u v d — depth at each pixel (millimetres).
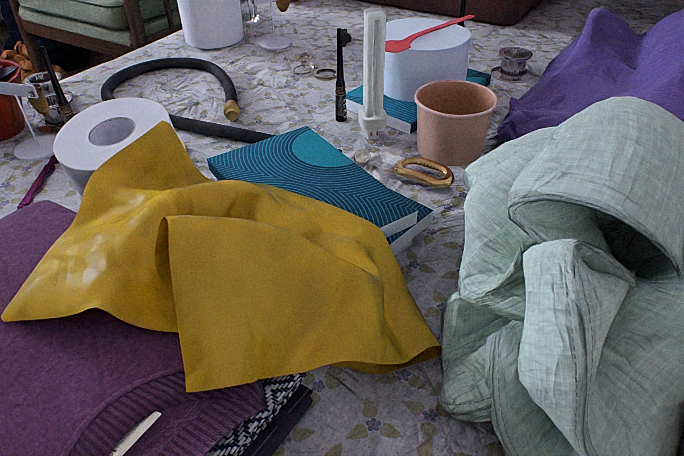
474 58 892
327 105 769
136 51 958
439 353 419
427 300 469
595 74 709
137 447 300
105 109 527
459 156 626
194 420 314
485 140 683
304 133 610
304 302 370
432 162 609
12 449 289
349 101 744
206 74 866
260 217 452
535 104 687
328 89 811
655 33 717
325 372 413
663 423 261
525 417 329
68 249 381
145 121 508
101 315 361
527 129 628
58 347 342
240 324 328
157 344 344
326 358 356
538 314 283
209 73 869
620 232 382
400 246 496
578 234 315
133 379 326
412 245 525
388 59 707
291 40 980
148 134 475
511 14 988
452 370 382
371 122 661
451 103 672
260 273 354
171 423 311
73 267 360
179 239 328
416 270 498
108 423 305
